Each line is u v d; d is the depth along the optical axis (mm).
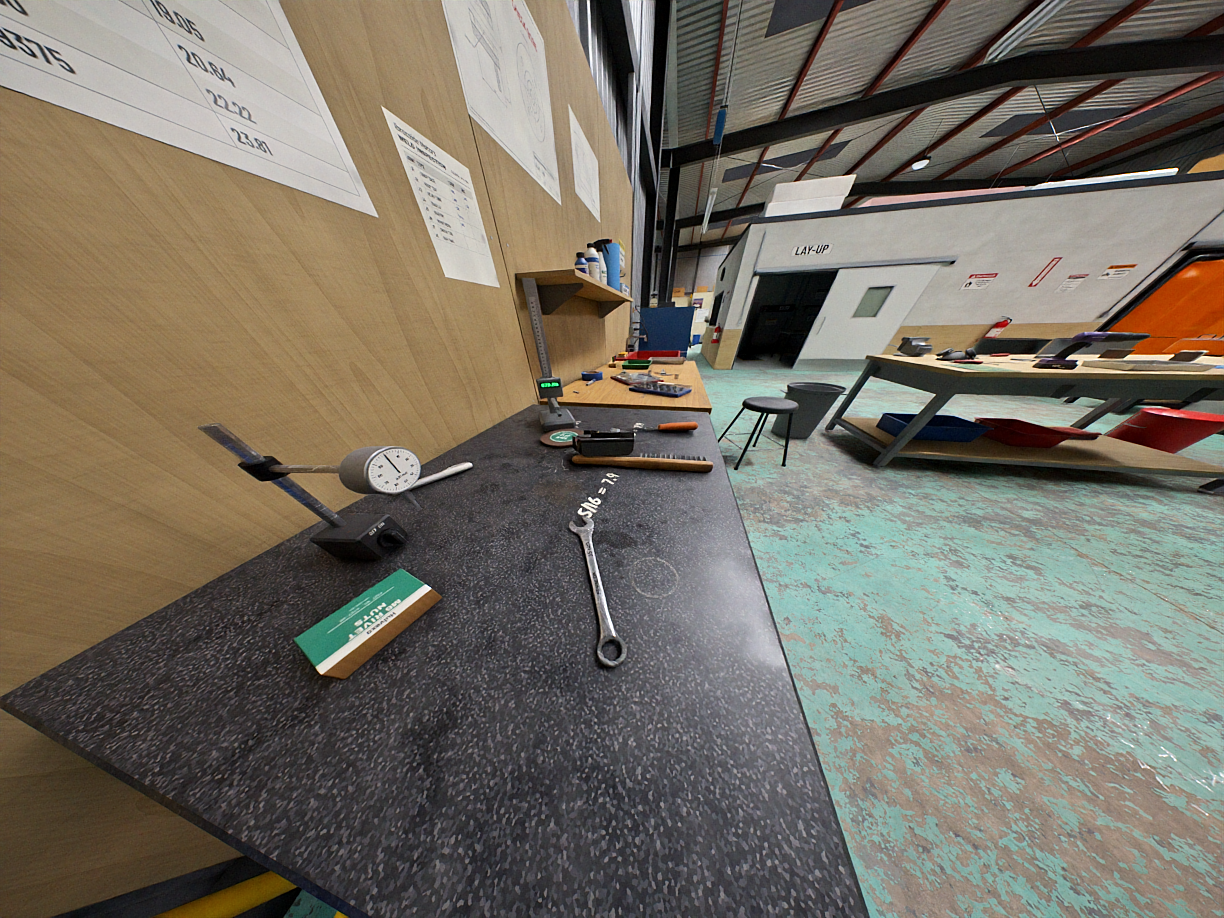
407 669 211
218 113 282
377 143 422
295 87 331
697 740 171
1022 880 501
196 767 165
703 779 156
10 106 198
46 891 253
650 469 491
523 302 871
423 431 578
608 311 1669
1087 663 809
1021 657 827
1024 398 3382
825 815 144
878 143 6819
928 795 593
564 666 210
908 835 547
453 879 130
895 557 1183
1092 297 4052
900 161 7673
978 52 4527
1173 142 6303
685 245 13933
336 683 203
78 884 268
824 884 127
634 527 352
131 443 262
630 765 162
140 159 246
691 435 635
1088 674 785
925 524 1367
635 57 1707
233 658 221
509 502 408
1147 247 3636
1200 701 725
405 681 203
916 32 4037
